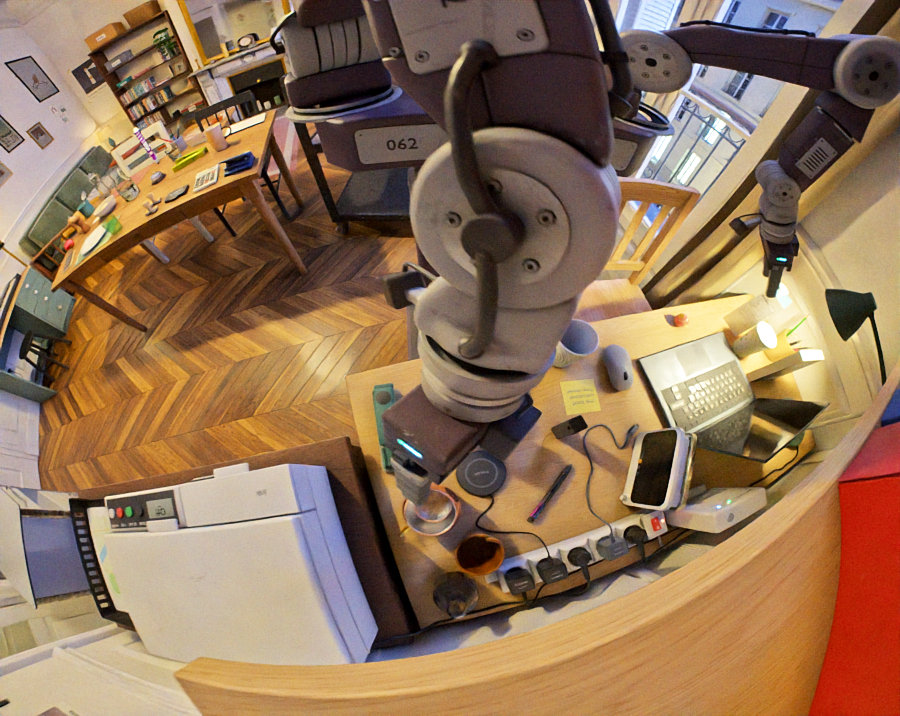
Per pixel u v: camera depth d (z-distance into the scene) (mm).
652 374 637
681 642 61
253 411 1342
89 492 461
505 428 187
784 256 330
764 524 83
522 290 98
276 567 321
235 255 1625
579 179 64
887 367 332
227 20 851
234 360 1416
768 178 250
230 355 1424
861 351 414
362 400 617
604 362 640
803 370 639
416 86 62
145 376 1373
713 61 131
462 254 95
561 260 83
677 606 66
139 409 1314
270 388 1378
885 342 327
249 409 1344
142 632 251
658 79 194
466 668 66
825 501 73
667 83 194
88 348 1418
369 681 64
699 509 455
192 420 1315
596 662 61
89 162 1256
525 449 596
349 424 1341
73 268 748
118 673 173
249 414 1337
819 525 70
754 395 631
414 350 1190
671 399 620
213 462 1259
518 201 75
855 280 379
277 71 1878
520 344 125
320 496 448
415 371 638
